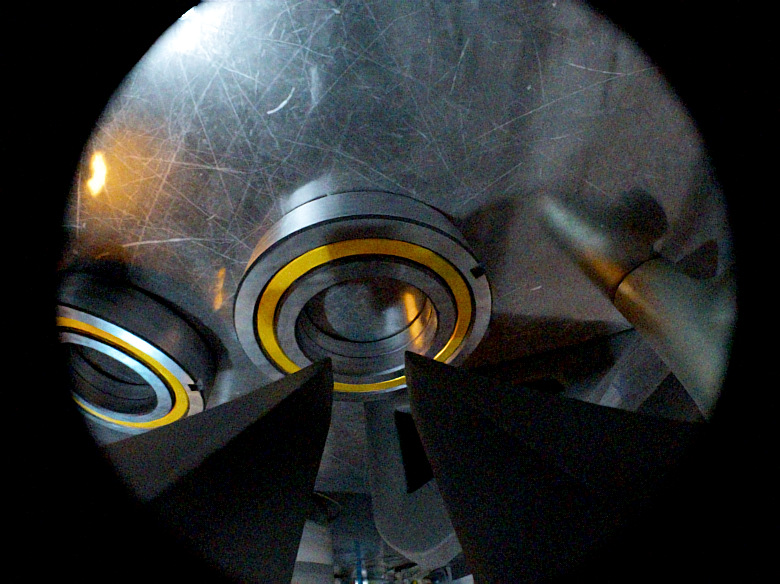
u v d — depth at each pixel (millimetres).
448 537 133
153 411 144
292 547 52
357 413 210
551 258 145
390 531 138
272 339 124
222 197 104
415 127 99
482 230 129
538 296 160
